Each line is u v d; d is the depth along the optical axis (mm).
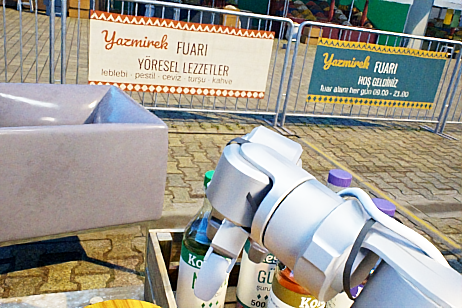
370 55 4756
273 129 4629
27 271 1954
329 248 257
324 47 4545
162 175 1854
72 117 2115
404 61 4927
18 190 1574
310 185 289
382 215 252
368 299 244
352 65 4732
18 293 1817
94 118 2138
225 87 4348
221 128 4401
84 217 1746
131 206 1835
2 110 2001
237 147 323
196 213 2681
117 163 1730
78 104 2137
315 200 279
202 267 398
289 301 557
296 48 4455
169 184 3006
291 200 281
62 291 1868
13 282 1874
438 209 3265
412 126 5670
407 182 3698
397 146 4688
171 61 4074
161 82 4114
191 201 2813
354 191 290
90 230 1799
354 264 257
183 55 4089
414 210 3185
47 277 1937
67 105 2109
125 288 730
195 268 607
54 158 1598
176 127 4215
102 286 1930
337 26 4509
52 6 3584
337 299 614
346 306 604
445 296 219
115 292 717
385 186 3541
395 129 5387
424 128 5567
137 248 2241
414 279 226
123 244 2255
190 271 612
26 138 1526
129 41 3880
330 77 4696
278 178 291
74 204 1703
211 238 543
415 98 5167
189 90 4233
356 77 4804
